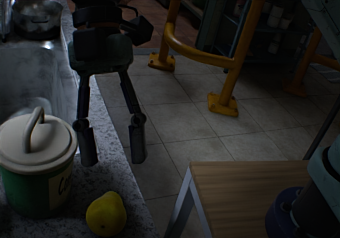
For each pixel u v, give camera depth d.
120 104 2.298
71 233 0.530
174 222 0.821
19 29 1.013
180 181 1.833
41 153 0.472
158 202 1.683
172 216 0.839
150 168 1.867
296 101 2.872
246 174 0.734
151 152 1.975
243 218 0.631
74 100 0.821
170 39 2.395
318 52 4.103
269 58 3.164
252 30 2.145
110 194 0.562
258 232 0.609
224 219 0.620
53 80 1.021
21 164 0.454
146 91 2.497
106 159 0.687
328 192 0.493
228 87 2.406
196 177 0.697
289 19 2.956
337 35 0.380
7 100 1.054
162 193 1.738
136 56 2.922
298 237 0.555
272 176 0.746
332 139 2.498
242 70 3.138
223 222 0.614
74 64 0.290
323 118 2.735
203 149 2.093
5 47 0.964
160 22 3.717
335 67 2.799
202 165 0.730
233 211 0.641
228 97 2.457
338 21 0.372
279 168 0.773
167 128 2.190
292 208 0.602
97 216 0.506
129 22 0.342
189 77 2.807
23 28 1.005
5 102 1.044
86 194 0.603
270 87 2.979
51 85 1.058
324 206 0.524
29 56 1.008
